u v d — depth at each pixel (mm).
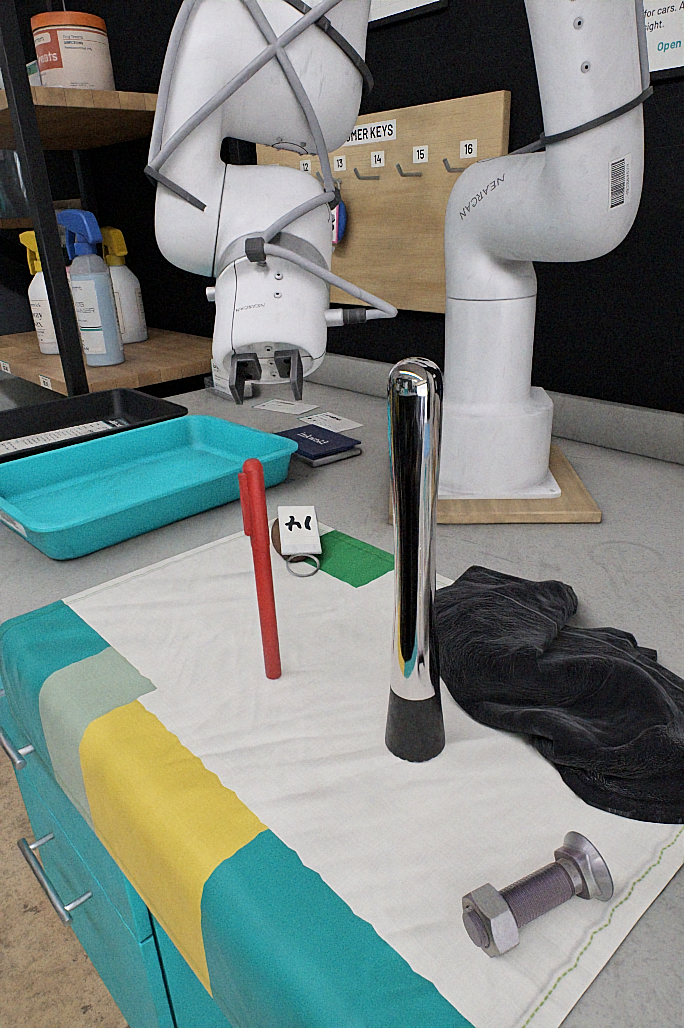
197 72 430
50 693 430
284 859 307
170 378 1119
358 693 409
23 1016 1114
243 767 359
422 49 824
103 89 990
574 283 772
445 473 648
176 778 354
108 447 772
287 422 938
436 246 876
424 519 306
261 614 405
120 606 512
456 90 807
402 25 834
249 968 280
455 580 528
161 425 813
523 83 746
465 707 379
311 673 428
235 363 435
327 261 471
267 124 457
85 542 584
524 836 312
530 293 597
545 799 331
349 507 665
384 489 702
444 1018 244
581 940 268
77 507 687
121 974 917
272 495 701
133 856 366
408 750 353
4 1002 1135
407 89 856
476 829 317
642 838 309
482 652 371
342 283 440
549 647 411
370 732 378
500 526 611
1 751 1674
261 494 374
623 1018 242
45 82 979
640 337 735
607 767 323
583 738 327
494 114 764
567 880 271
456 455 633
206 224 457
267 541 387
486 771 349
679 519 608
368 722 386
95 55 970
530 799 331
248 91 439
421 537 310
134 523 612
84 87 973
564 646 412
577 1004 247
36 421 925
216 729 386
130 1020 979
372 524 627
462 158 810
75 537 575
